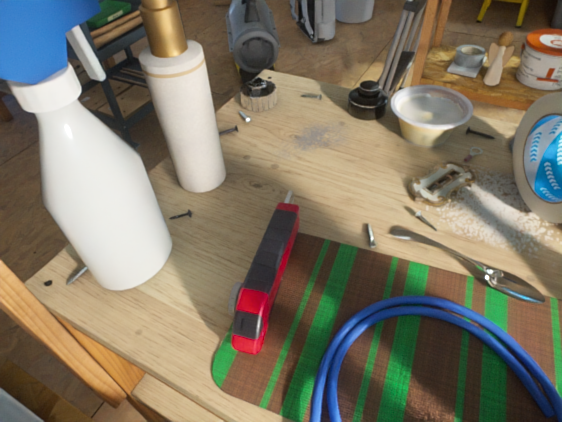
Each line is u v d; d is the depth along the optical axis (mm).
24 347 1262
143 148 1935
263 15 2148
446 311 324
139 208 315
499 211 394
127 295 354
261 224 401
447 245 370
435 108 466
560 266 348
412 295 335
